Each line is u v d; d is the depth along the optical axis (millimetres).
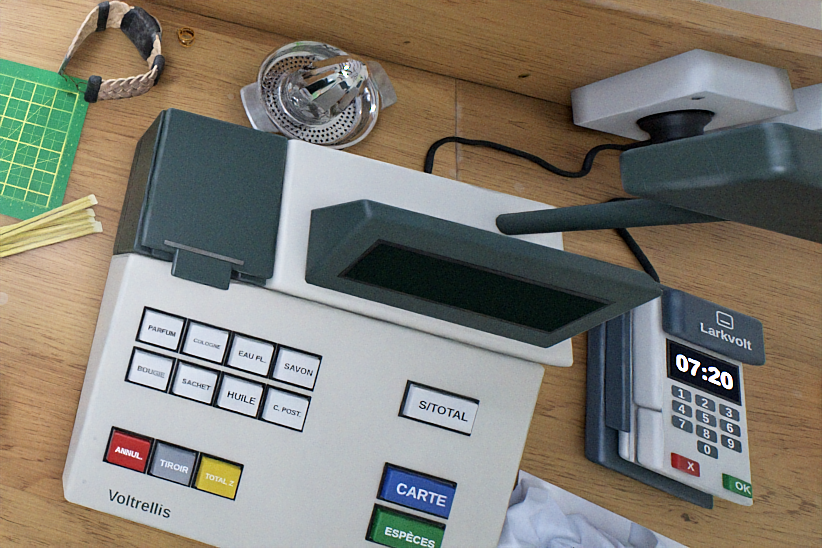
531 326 252
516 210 288
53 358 344
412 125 414
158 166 287
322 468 279
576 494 328
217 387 283
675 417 308
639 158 182
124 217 350
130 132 402
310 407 280
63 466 322
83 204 365
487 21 352
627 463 321
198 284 284
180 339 283
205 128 295
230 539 281
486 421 275
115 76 419
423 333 279
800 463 339
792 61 314
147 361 281
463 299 249
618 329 341
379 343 279
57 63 421
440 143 403
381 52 421
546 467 332
